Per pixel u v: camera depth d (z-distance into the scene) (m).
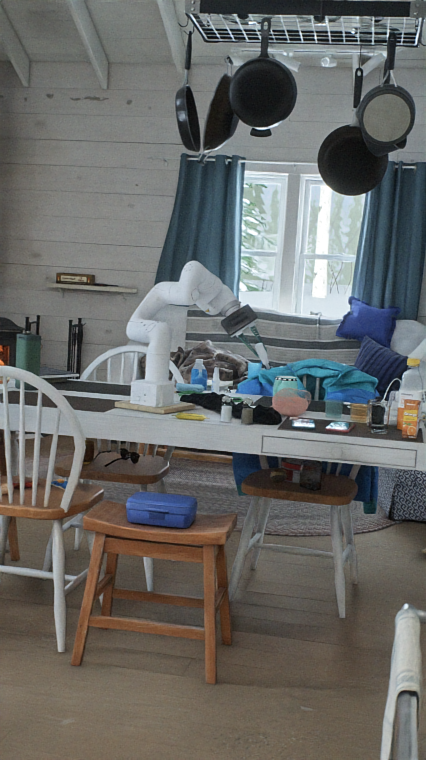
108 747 2.431
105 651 3.032
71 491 3.008
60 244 7.515
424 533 4.699
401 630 1.295
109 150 7.358
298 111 7.034
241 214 7.159
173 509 2.901
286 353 6.792
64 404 2.911
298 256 7.192
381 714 2.710
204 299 3.451
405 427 2.950
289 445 2.972
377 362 6.309
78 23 6.646
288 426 3.042
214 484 5.456
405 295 6.936
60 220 7.495
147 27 6.854
